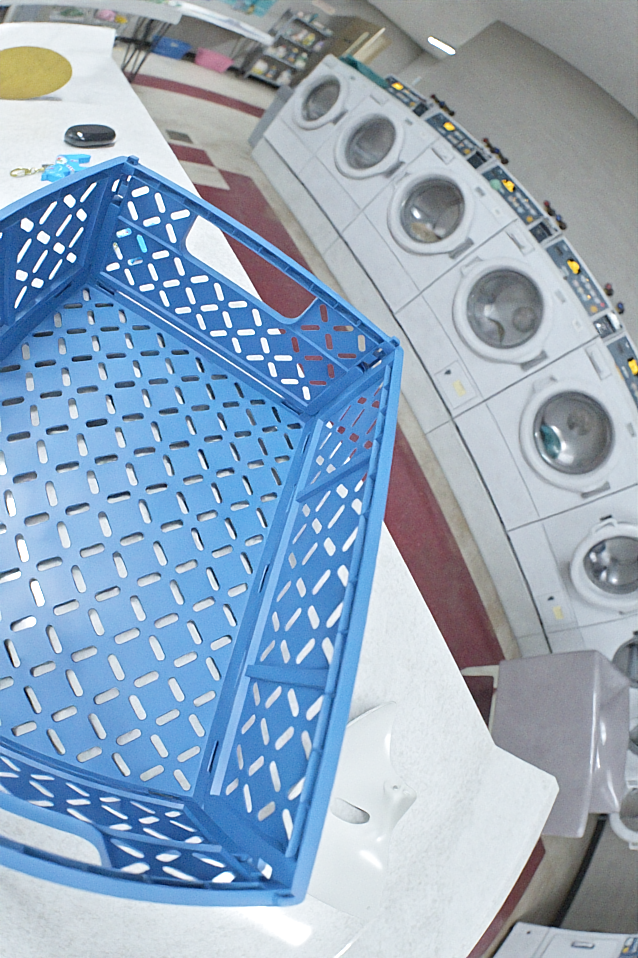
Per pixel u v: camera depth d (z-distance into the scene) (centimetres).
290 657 18.5
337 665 15.0
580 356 140.6
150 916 11.8
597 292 163.8
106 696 17.9
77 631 17.7
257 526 27.9
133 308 26.7
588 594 157.8
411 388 209.2
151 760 17.2
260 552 27.2
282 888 8.8
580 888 156.1
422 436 210.3
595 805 100.5
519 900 127.6
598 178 150.9
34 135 24.5
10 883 7.9
